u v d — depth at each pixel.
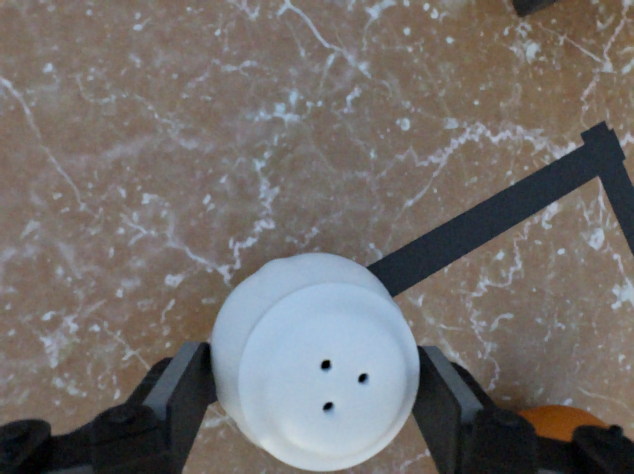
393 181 0.172
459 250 0.177
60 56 0.145
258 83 0.161
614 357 0.195
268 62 0.162
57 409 0.142
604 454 0.077
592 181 0.194
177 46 0.154
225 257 0.156
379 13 0.173
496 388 0.180
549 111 0.190
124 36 0.150
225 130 0.157
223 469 0.154
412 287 0.173
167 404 0.091
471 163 0.180
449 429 0.097
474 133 0.181
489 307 0.180
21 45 0.142
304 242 0.163
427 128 0.176
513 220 0.184
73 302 0.144
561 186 0.190
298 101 0.164
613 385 0.194
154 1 0.153
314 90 0.165
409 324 0.172
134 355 0.148
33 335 0.141
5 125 0.141
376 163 0.170
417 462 0.171
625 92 0.200
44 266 0.142
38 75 0.143
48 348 0.142
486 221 0.181
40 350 0.141
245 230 0.158
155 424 0.082
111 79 0.149
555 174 0.189
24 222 0.141
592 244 0.193
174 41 0.154
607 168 0.196
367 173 0.169
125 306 0.148
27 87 0.143
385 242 0.170
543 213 0.188
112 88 0.149
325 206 0.165
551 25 0.192
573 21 0.195
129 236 0.149
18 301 0.140
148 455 0.074
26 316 0.141
